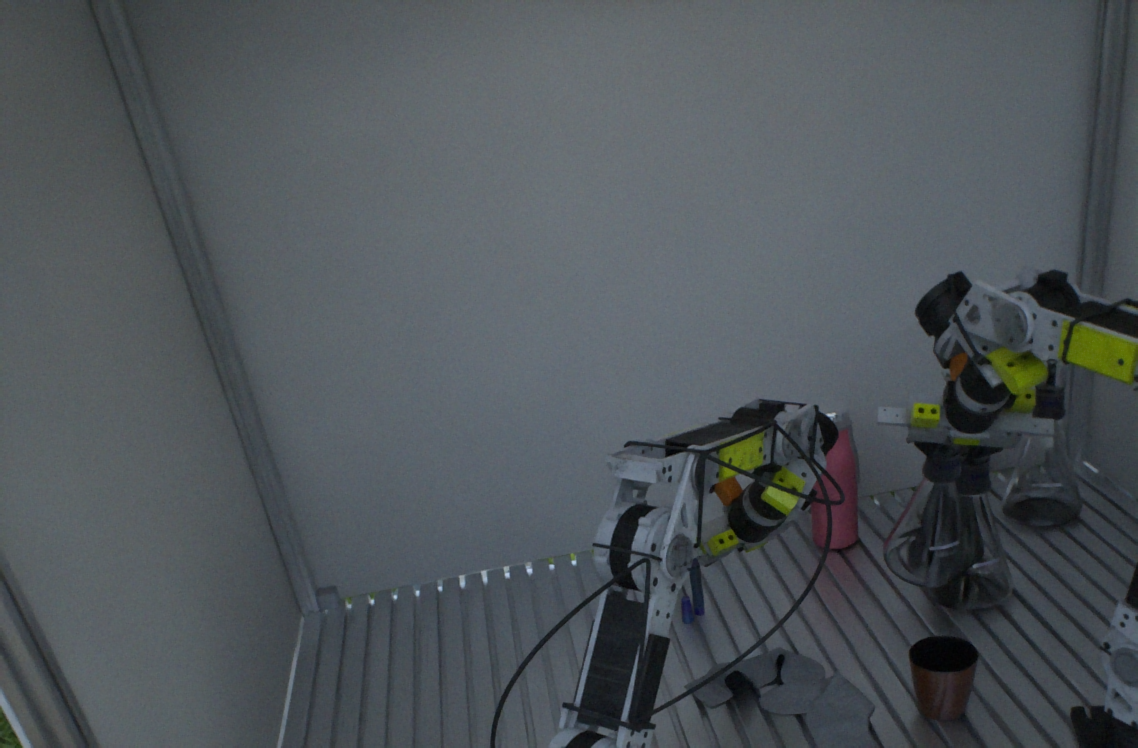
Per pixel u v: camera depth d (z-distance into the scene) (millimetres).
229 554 1385
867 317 1667
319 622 1695
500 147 1454
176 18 1318
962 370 1147
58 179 1058
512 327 1579
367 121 1411
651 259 1565
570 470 1709
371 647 1611
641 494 1096
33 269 955
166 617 1110
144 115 1344
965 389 1179
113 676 949
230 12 1325
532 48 1402
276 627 1547
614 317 1598
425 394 1606
